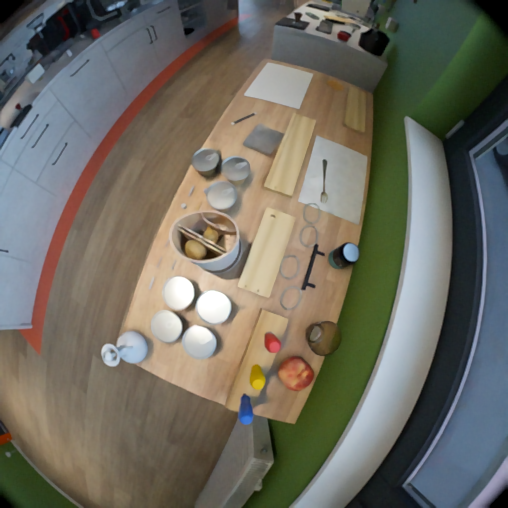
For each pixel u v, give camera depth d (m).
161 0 0.907
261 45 1.812
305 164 0.657
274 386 0.539
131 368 1.200
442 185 0.385
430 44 0.225
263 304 0.580
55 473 0.832
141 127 1.537
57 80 0.685
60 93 0.791
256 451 0.505
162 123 1.538
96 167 1.470
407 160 0.432
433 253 0.353
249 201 0.631
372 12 0.782
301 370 0.480
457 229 0.332
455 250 0.344
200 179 0.645
